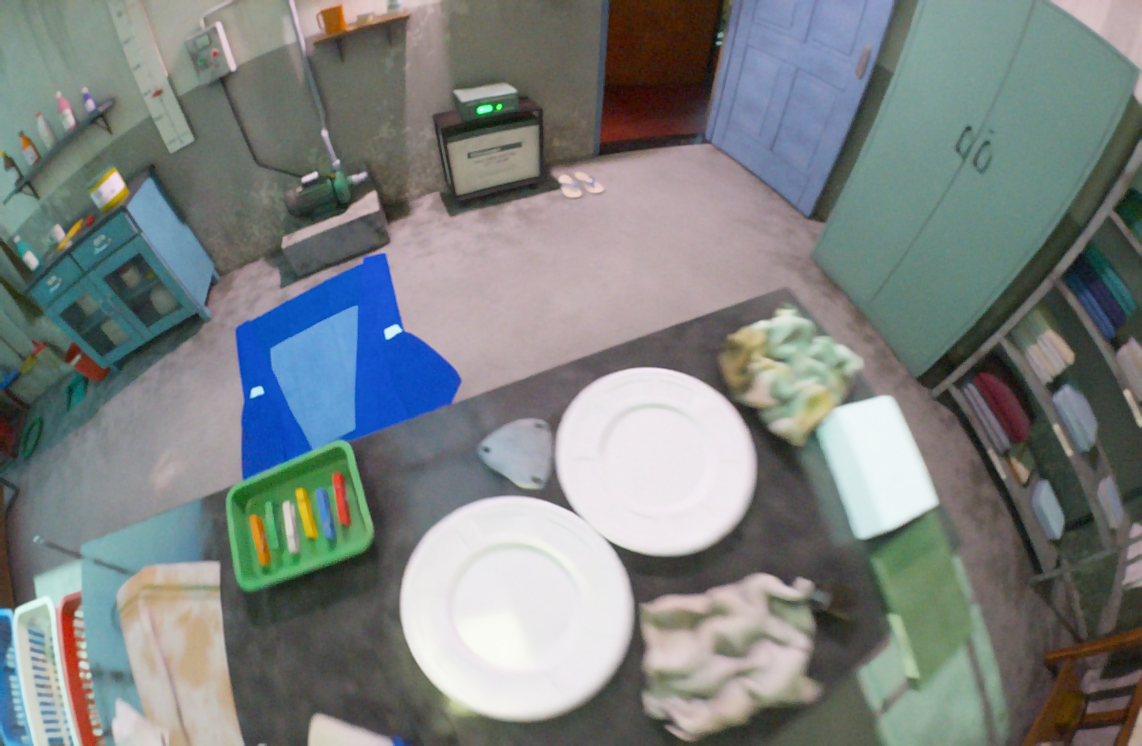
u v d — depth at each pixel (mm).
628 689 380
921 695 765
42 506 988
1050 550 815
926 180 1077
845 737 752
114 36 536
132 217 1019
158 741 236
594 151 2351
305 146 1573
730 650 384
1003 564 958
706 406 559
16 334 1000
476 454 539
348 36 1230
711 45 3124
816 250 1847
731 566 455
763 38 1674
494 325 1610
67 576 843
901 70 914
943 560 403
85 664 467
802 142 1872
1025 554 951
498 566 453
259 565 434
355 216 1706
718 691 351
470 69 1628
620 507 487
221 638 370
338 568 448
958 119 802
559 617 421
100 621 324
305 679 363
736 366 553
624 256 1839
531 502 484
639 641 411
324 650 388
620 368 614
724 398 586
